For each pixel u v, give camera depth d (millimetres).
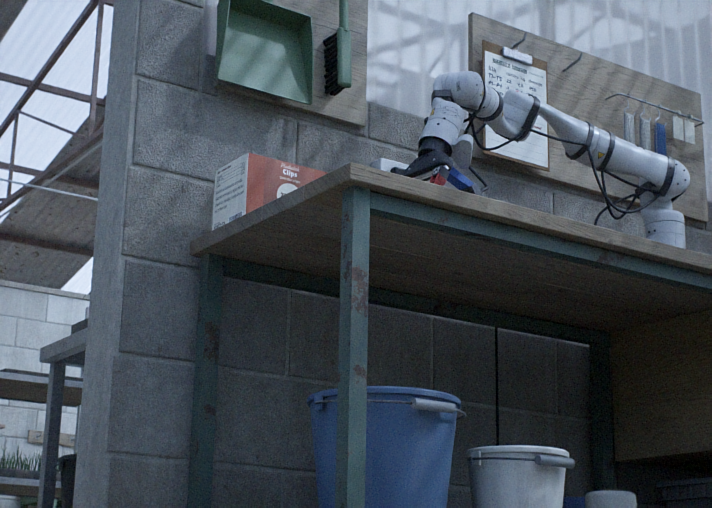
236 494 2580
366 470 2240
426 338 2957
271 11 2825
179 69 2729
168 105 2692
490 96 2702
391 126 3040
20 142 9841
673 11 3831
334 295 2763
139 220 2592
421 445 2261
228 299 2672
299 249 2540
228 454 2590
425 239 2455
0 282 8421
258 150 2800
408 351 2917
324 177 2199
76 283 12227
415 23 3207
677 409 2969
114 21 2813
